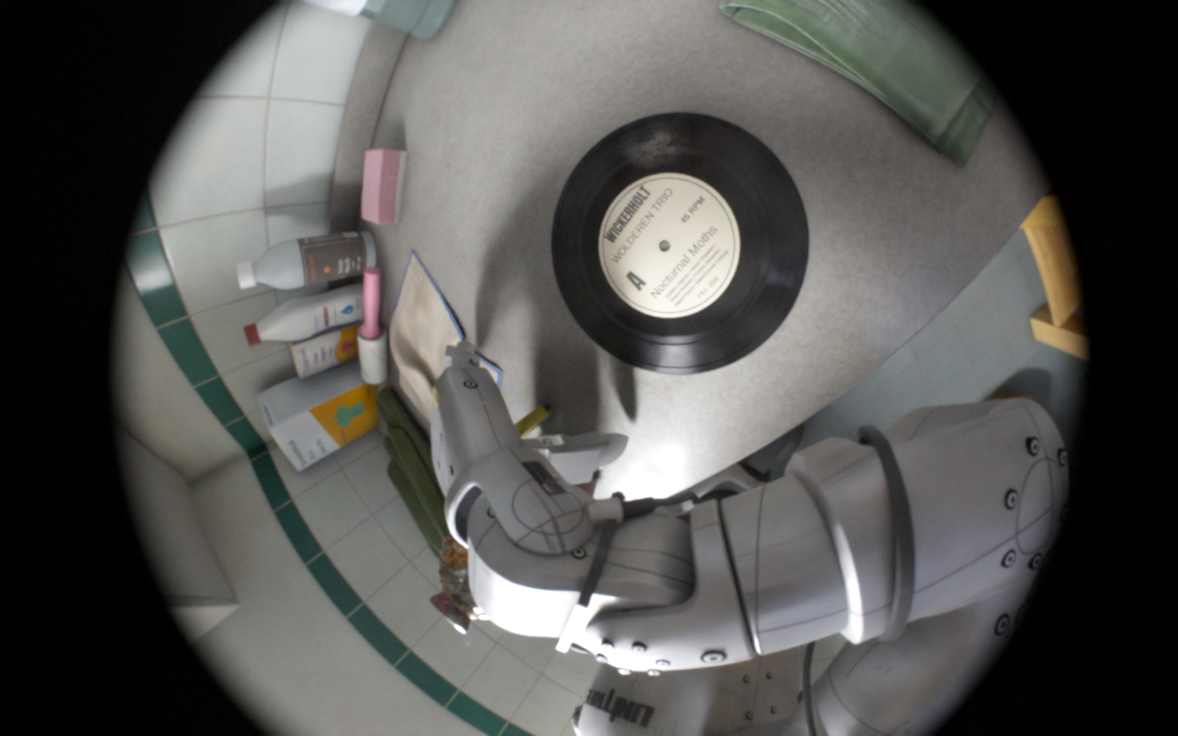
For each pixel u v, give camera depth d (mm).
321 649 254
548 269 203
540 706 405
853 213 101
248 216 172
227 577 198
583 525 88
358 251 295
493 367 273
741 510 75
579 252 185
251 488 334
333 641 282
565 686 469
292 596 282
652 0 87
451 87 170
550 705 416
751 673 120
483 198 204
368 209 245
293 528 362
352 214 307
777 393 160
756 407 170
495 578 68
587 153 153
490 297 242
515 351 253
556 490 98
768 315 145
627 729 107
